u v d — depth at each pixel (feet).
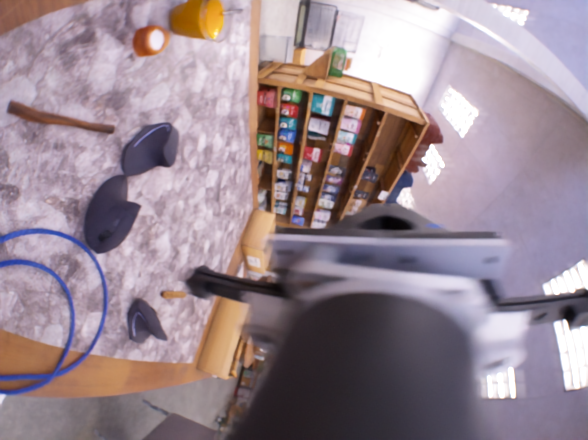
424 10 8.776
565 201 3.935
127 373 0.954
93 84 0.517
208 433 3.535
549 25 3.001
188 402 6.943
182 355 1.835
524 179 5.818
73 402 1.564
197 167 1.603
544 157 4.802
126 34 0.551
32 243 0.395
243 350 6.081
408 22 9.734
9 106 0.206
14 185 0.301
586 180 3.085
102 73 0.536
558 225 4.178
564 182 3.974
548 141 4.550
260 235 3.644
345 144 8.713
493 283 0.169
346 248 0.227
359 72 13.347
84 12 0.315
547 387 2.796
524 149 5.758
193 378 2.180
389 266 0.217
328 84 7.121
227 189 2.378
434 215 12.126
